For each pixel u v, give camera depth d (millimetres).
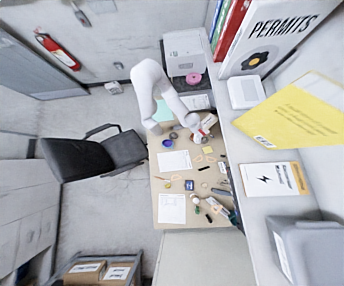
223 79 531
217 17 475
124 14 1116
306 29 334
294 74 427
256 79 488
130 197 1678
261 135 412
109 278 1218
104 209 1665
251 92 476
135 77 392
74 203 1710
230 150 465
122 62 1660
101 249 1556
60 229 1644
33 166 1409
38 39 1285
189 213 924
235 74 503
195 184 969
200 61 1061
